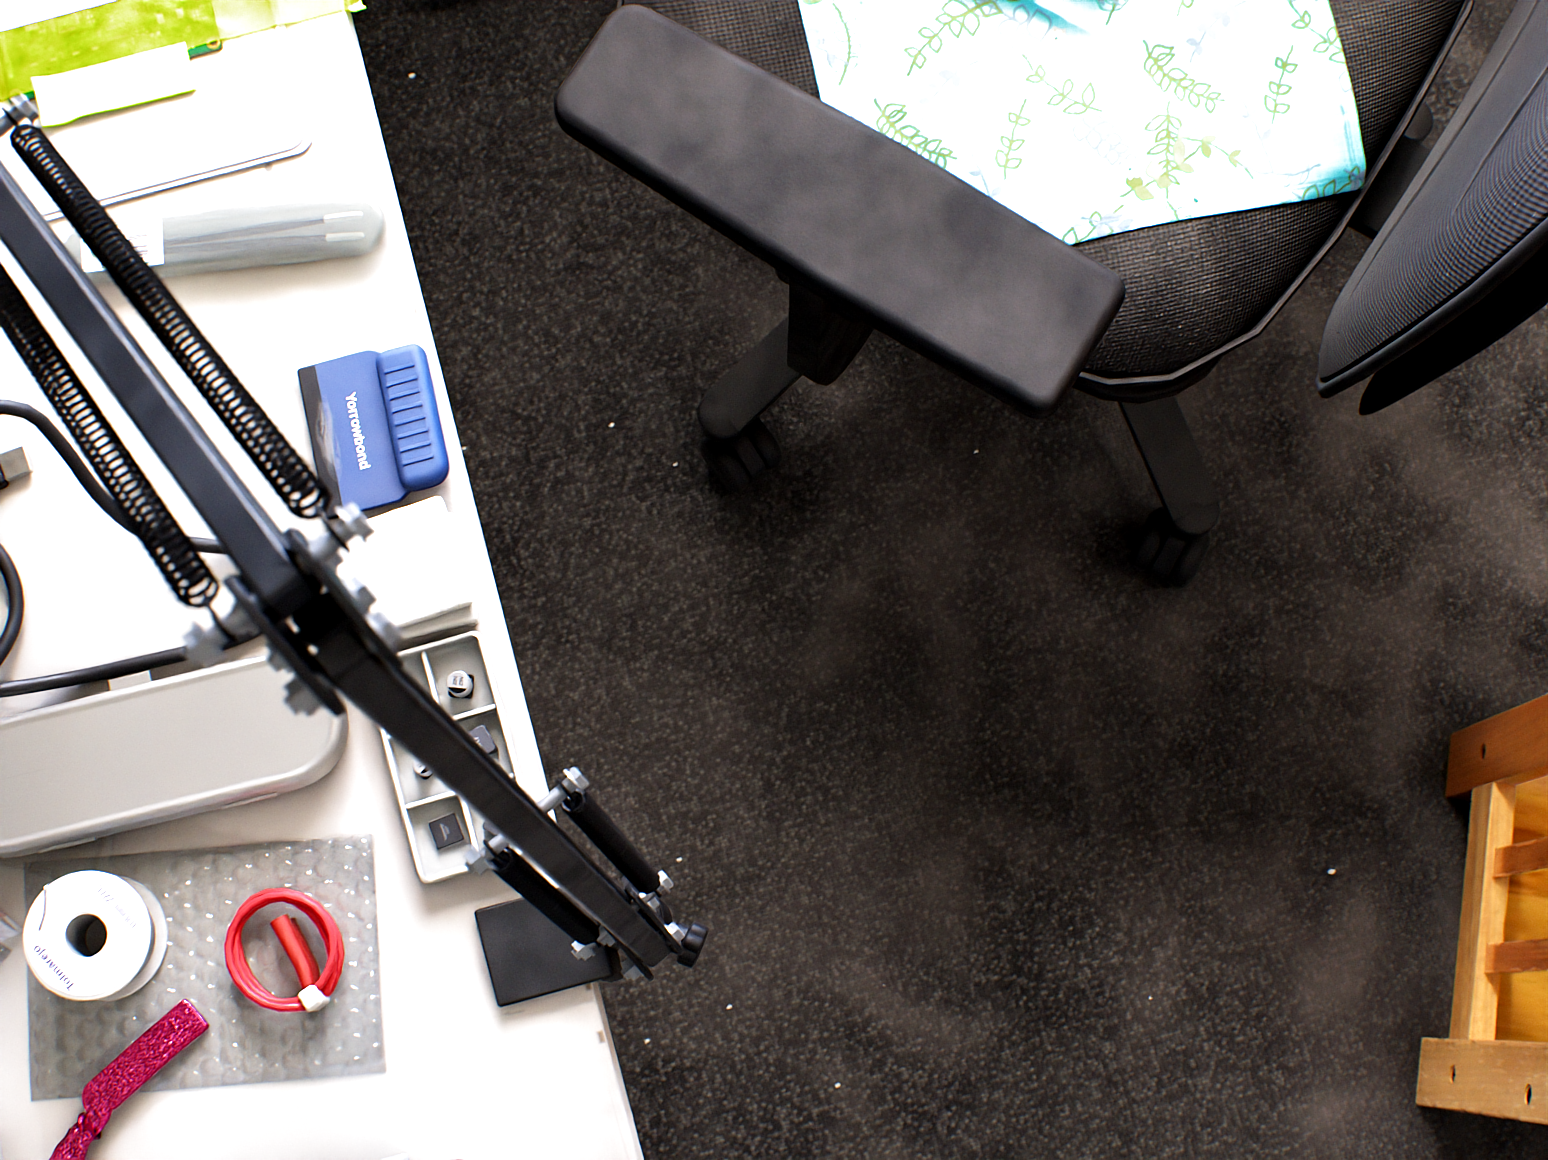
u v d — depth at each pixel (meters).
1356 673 1.710
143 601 0.974
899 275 1.082
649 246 1.773
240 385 0.520
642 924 0.818
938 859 1.684
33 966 0.916
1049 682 1.709
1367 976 1.668
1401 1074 1.654
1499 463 1.741
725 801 1.692
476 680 0.965
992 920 1.675
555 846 0.669
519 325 1.761
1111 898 1.678
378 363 0.980
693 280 1.768
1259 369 1.754
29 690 0.953
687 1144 1.645
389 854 0.954
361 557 0.959
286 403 0.991
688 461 1.740
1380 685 1.708
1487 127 1.098
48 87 1.012
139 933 0.918
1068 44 1.329
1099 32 1.327
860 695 1.707
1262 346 1.758
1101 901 1.678
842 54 1.324
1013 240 1.085
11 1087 0.936
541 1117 0.934
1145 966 1.669
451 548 0.959
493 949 0.940
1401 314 1.058
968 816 1.690
